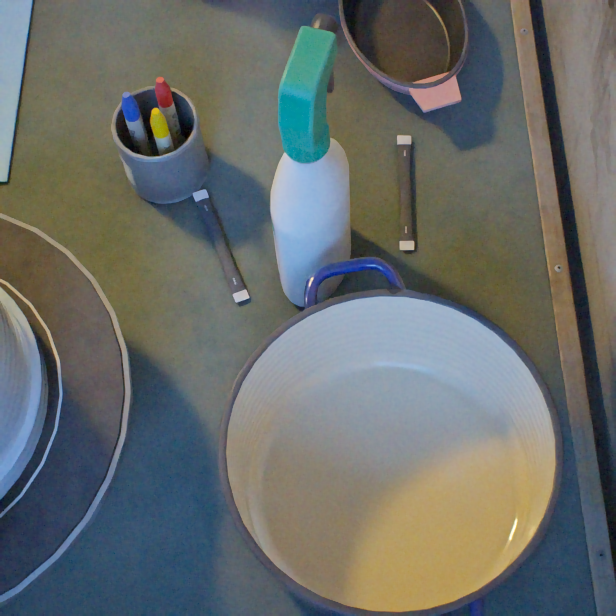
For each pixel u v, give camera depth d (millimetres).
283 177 898
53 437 899
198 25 1154
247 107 1115
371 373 1000
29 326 910
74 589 943
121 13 1164
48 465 891
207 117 1112
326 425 984
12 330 869
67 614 936
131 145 1081
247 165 1090
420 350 980
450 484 959
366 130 1099
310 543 945
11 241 967
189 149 1021
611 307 955
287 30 1147
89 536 960
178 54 1142
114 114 1028
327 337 949
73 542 873
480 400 983
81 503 878
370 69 1084
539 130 1090
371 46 1132
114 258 1058
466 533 943
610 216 940
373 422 983
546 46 1158
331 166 897
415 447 973
